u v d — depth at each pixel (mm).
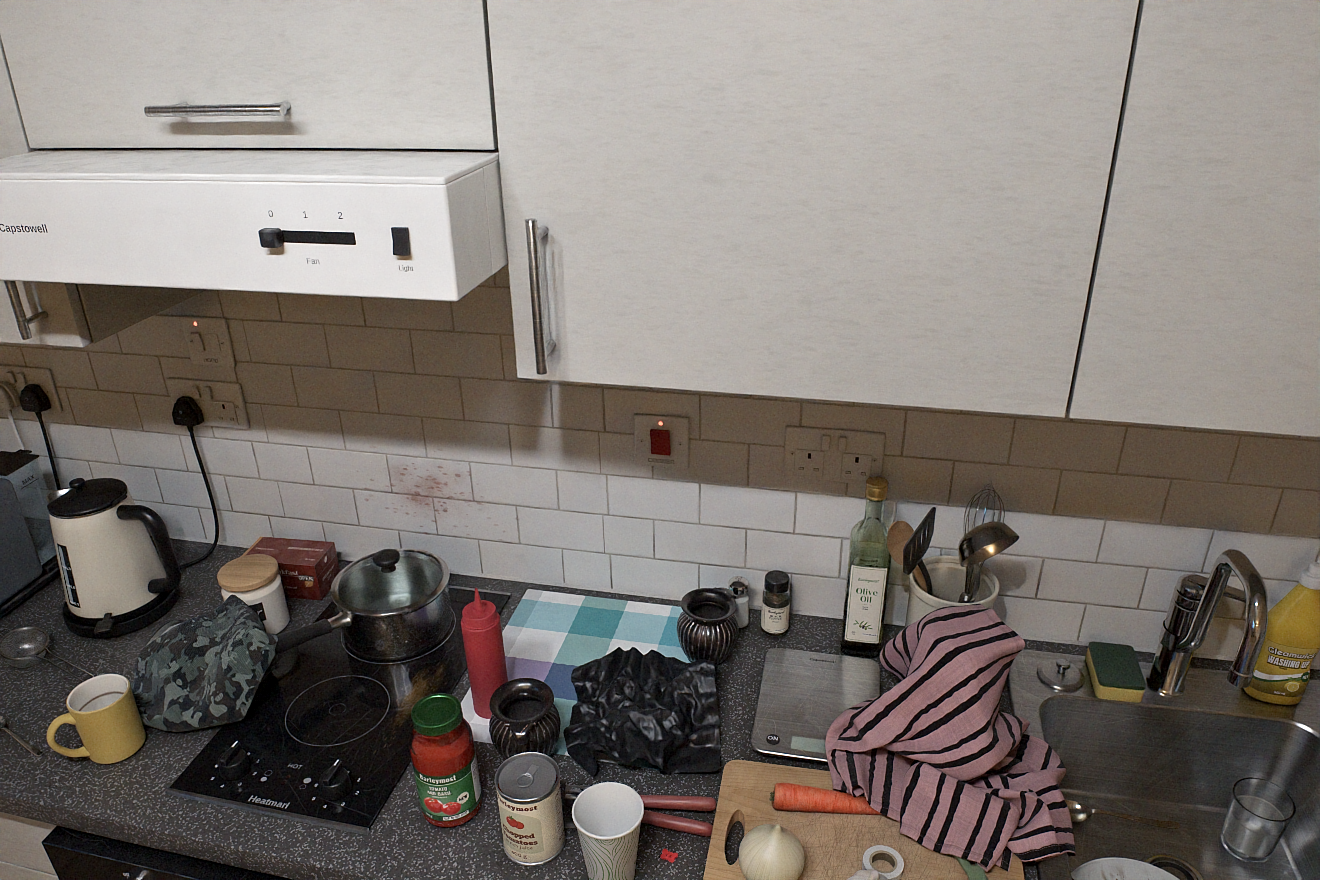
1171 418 929
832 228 920
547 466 1499
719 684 1367
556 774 1086
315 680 1374
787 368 994
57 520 1414
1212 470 1270
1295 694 1279
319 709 1318
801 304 960
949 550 1412
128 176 914
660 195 942
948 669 1133
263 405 1568
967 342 941
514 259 1006
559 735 1276
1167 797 1353
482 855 1098
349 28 933
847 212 910
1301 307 856
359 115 972
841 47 846
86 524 1417
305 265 916
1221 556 1153
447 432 1512
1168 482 1291
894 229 907
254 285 938
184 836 1122
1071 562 1377
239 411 1573
